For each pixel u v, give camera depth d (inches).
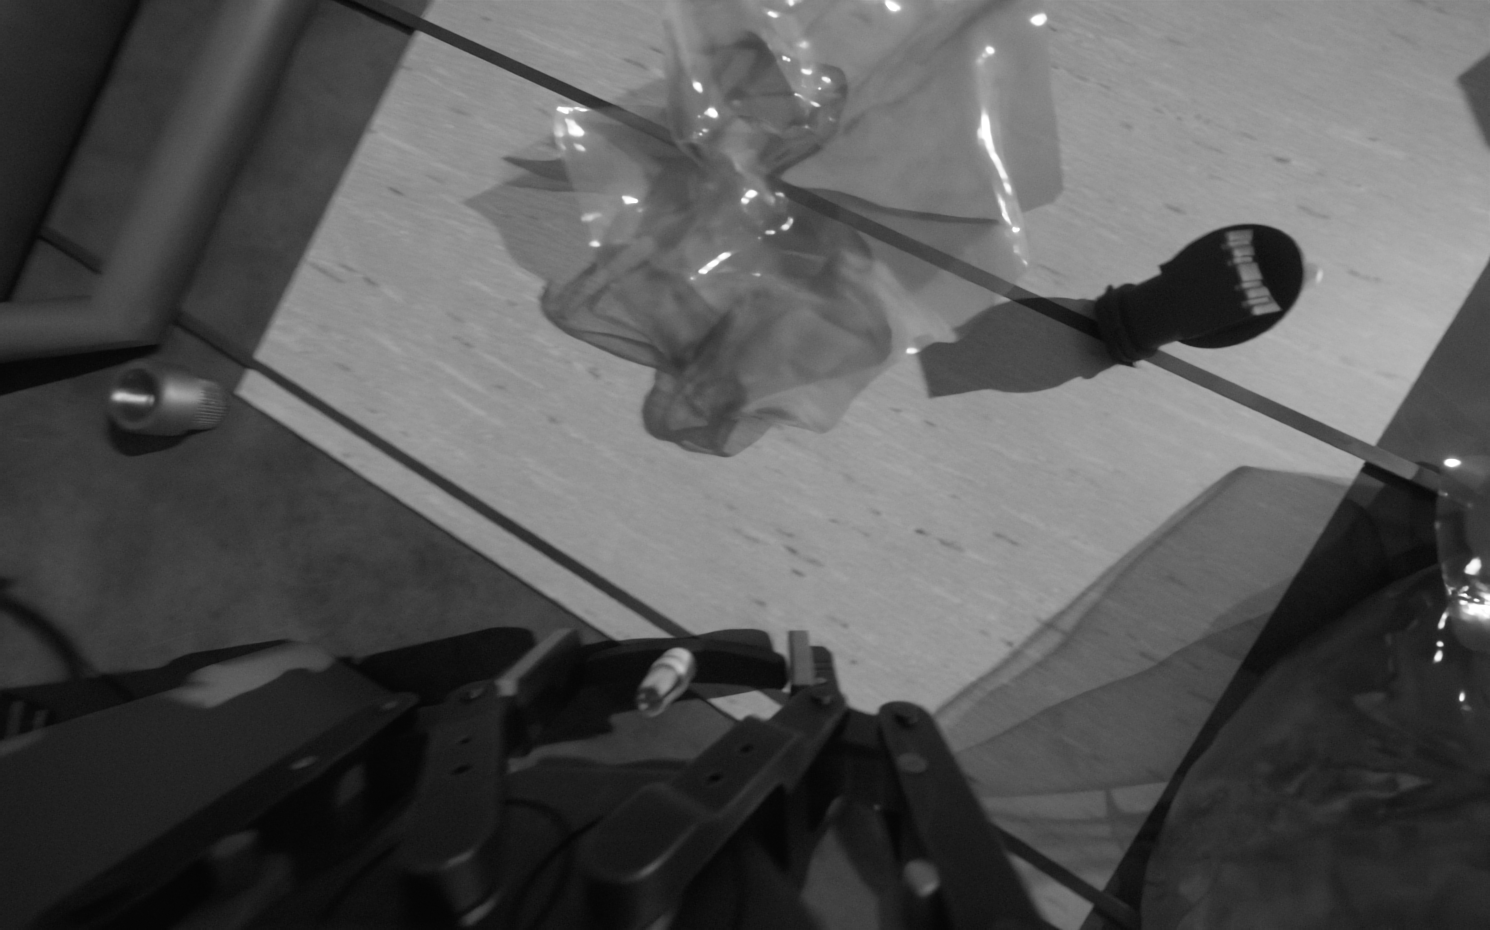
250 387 7.93
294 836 3.40
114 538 8.34
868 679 6.29
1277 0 5.86
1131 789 5.78
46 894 3.77
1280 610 5.69
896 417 6.35
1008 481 6.12
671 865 2.50
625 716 6.84
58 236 8.67
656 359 6.89
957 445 6.23
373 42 7.90
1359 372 5.59
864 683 6.29
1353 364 5.60
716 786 3.06
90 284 8.63
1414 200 5.57
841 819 6.35
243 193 8.19
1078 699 5.90
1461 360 5.51
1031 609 6.02
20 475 8.71
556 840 2.96
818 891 6.36
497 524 7.16
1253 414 5.73
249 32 7.34
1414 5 5.64
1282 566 5.63
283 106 8.13
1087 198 6.10
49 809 4.26
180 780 4.92
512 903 2.56
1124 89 6.08
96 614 8.33
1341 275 5.65
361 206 7.73
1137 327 5.48
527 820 3.12
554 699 5.63
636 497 6.85
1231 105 5.89
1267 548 5.66
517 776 3.53
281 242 8.03
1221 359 5.81
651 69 7.06
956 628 6.15
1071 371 6.05
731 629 6.58
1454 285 5.48
